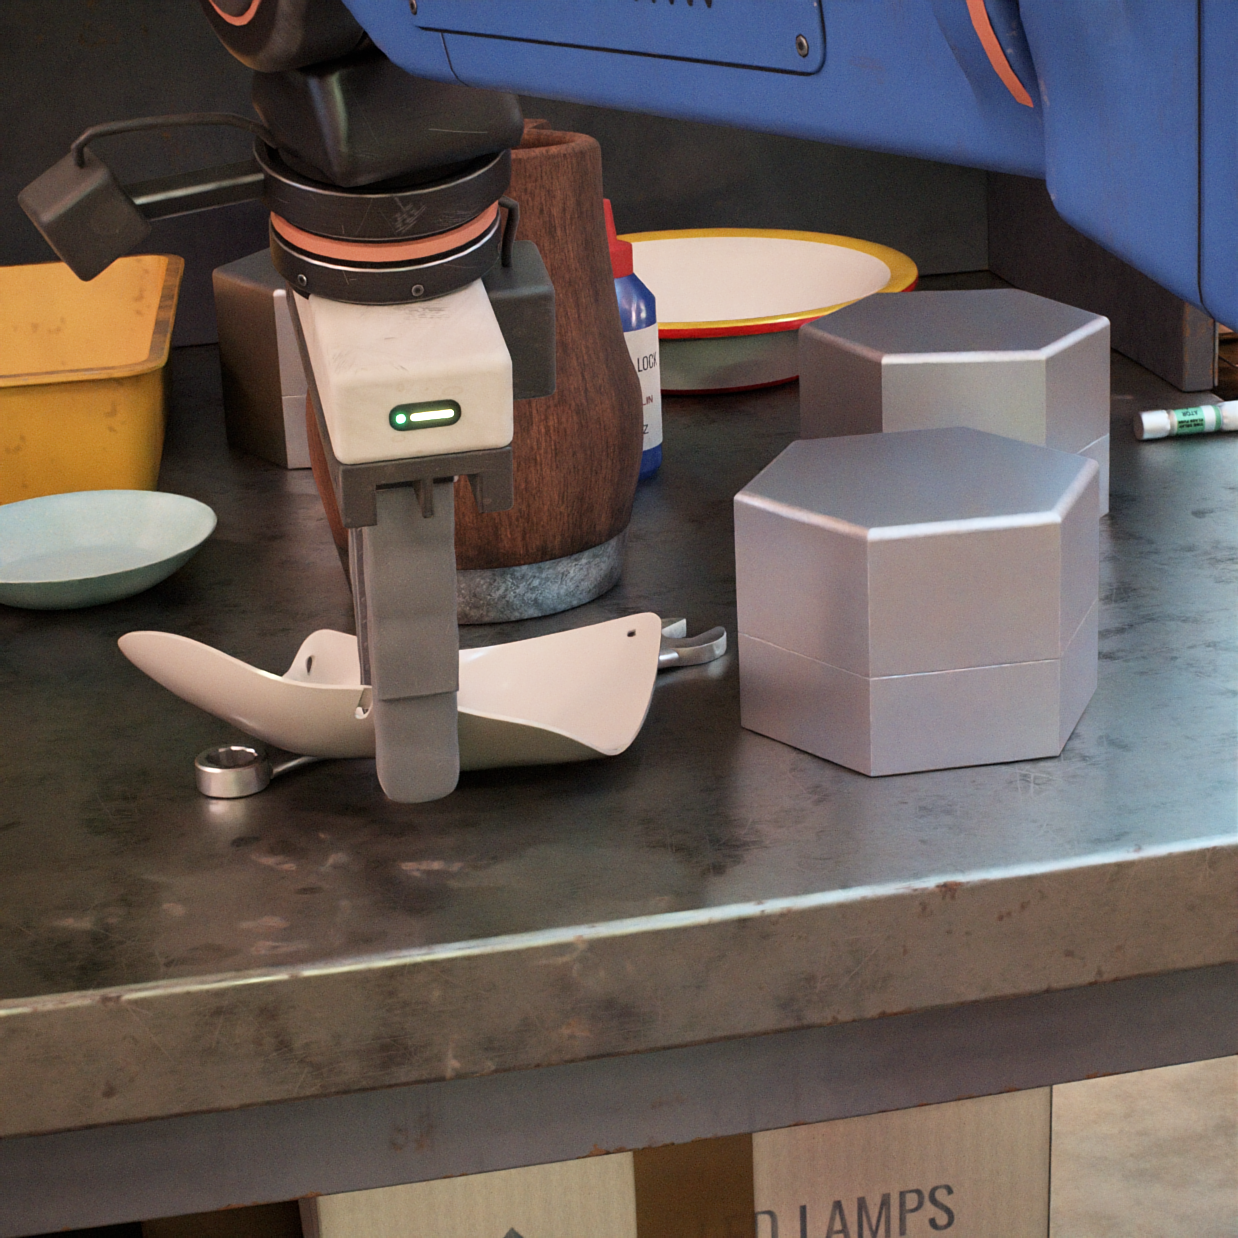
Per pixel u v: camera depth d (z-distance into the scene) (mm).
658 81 545
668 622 1046
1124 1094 2434
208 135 1479
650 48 542
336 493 759
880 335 1124
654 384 1233
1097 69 411
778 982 842
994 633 907
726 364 1342
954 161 468
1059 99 422
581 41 566
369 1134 863
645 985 832
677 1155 1111
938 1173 1135
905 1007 854
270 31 694
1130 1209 2257
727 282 1486
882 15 470
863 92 482
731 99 523
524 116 1512
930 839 870
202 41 1463
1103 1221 2242
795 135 511
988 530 895
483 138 737
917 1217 1141
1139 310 1379
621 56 555
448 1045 825
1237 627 1034
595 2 556
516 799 915
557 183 1032
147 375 1204
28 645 1076
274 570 1148
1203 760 918
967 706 914
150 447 1220
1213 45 389
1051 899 853
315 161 731
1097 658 977
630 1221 1116
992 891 847
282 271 765
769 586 933
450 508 800
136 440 1211
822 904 837
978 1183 1141
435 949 816
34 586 1083
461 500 1045
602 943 825
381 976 813
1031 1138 1138
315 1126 858
